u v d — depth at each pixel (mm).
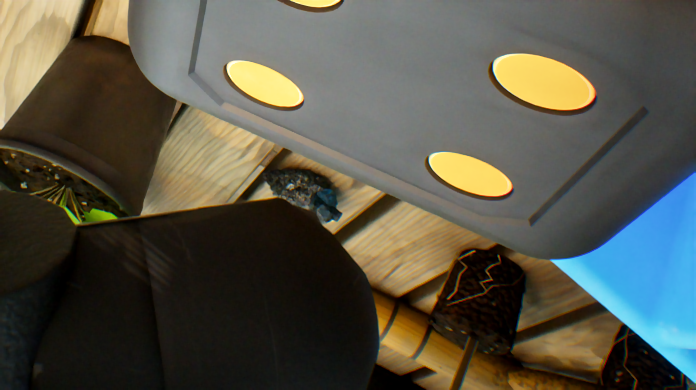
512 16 243
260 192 802
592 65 247
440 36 263
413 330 839
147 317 63
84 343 62
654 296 512
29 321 61
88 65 694
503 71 265
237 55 312
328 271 65
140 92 691
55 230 66
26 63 795
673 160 264
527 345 820
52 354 62
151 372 62
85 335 62
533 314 771
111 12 678
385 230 763
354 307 65
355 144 325
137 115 685
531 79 263
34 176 707
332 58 292
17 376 61
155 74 342
